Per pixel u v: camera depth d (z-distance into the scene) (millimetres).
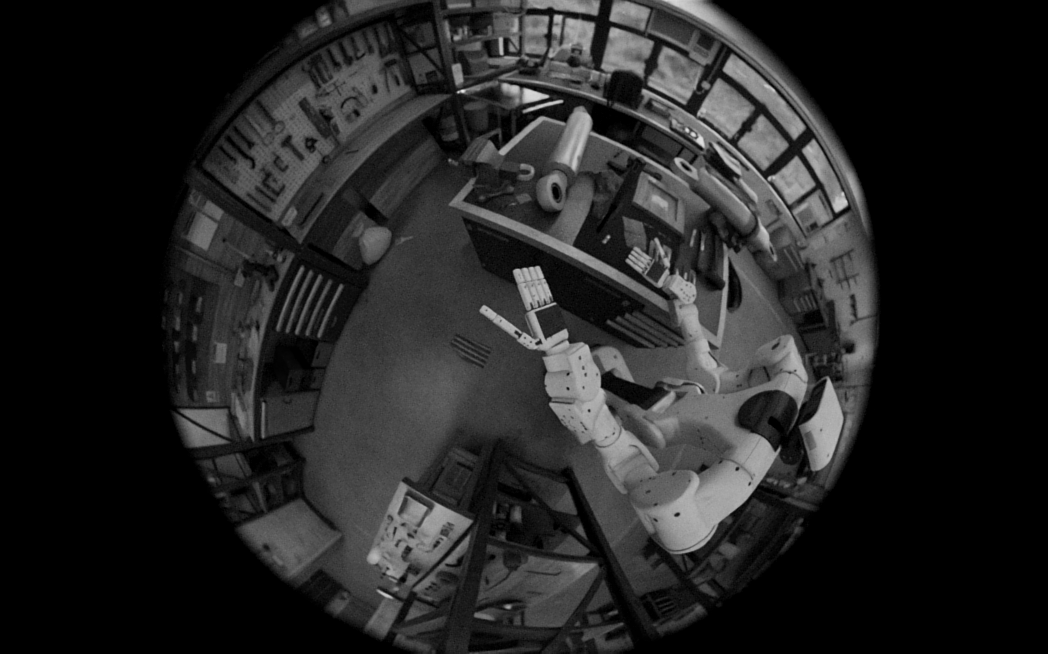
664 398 503
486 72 1263
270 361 1062
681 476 188
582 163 888
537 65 1250
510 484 1052
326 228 1317
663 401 498
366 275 1709
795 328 1550
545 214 805
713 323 703
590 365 375
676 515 130
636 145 1687
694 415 319
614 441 383
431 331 1595
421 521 517
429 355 1552
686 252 780
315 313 1154
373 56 490
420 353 1554
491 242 1072
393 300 1652
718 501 104
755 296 1678
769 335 1549
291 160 618
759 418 148
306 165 774
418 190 1932
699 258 746
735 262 1781
